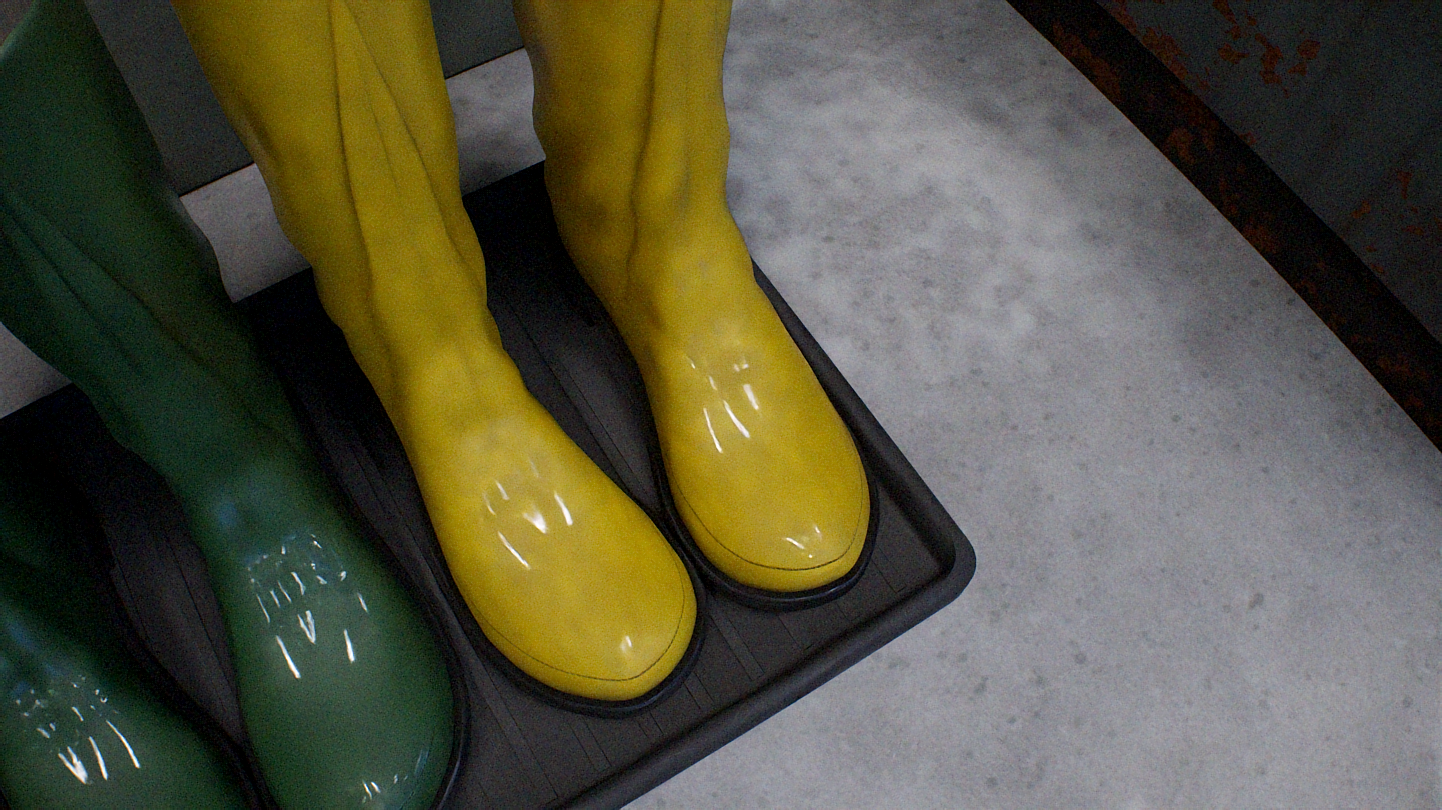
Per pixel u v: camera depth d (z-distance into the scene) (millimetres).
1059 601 599
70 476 597
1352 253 649
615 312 610
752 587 563
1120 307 694
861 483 577
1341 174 606
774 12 805
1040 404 657
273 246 686
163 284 388
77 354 376
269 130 372
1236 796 549
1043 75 789
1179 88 713
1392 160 570
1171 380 670
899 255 704
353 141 374
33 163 309
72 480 596
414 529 595
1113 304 695
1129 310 693
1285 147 634
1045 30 802
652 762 519
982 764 554
